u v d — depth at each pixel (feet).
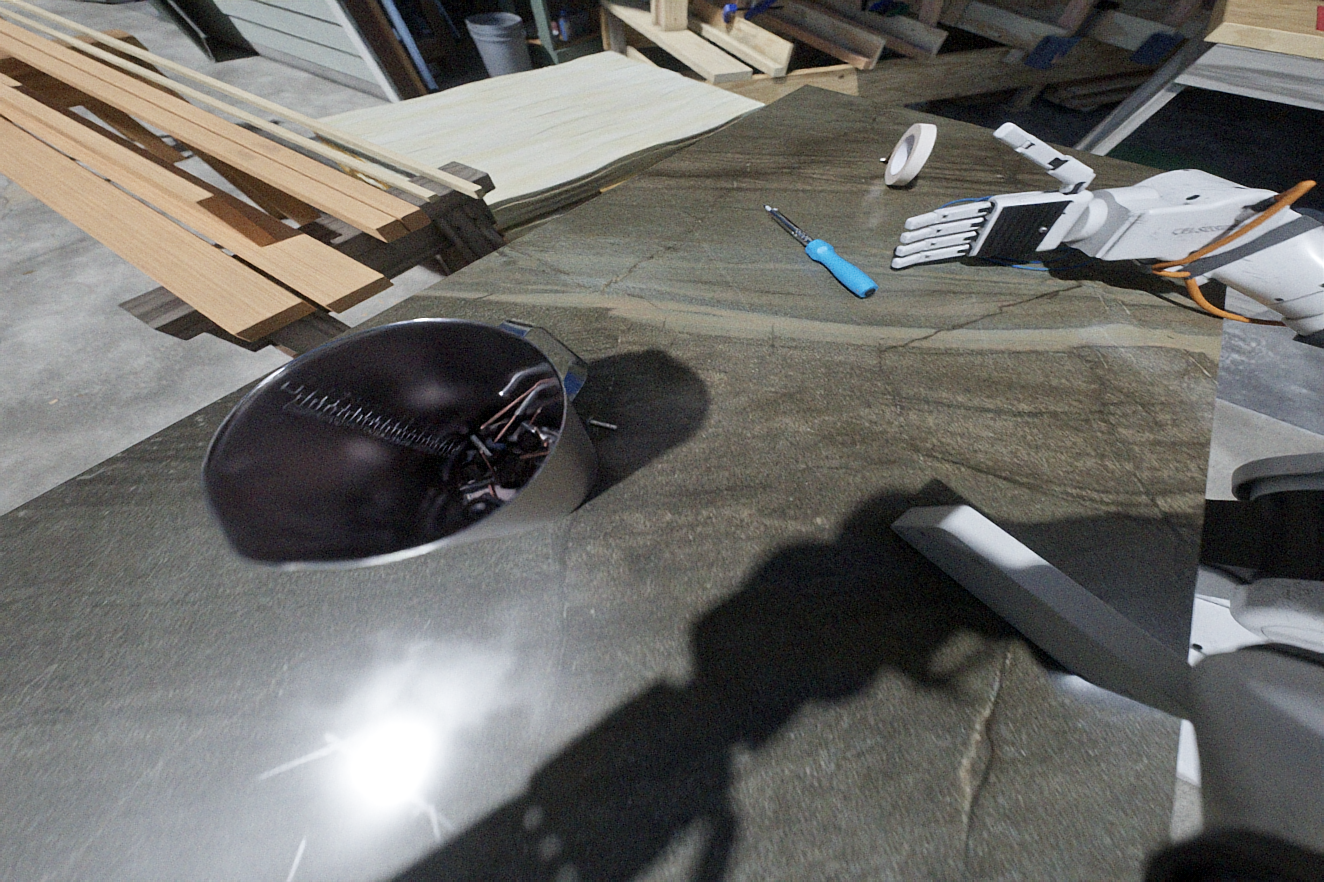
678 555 0.932
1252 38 2.832
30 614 0.832
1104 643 0.678
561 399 0.827
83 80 2.535
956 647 0.843
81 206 1.829
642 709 0.771
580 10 8.023
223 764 0.713
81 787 0.692
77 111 7.025
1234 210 1.094
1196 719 0.461
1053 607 0.707
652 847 0.670
